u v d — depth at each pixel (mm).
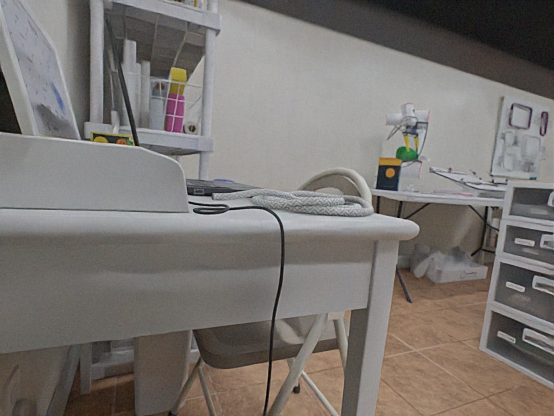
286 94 2303
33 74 508
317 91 2400
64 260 294
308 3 89
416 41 107
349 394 491
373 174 2734
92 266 305
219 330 694
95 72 1012
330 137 2506
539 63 121
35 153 287
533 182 1384
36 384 737
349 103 2531
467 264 2898
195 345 1286
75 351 1156
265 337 680
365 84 2565
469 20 104
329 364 1349
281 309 398
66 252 294
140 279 324
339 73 2454
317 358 1387
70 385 1074
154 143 1102
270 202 451
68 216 274
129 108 496
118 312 320
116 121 905
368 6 89
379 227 409
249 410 1051
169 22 1161
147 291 329
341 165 2587
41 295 291
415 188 2959
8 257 277
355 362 479
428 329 1757
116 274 314
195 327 356
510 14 111
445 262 2825
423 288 2458
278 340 671
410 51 115
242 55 2135
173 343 981
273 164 2343
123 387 1111
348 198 564
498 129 3313
